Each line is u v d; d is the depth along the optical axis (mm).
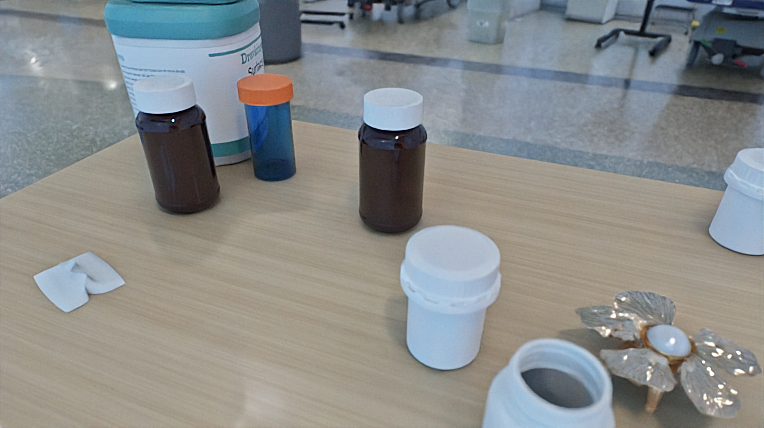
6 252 380
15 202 442
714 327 323
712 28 3764
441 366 287
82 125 2848
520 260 381
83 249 385
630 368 252
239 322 321
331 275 362
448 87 3540
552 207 449
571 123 2987
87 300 335
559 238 407
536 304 339
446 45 4593
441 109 3158
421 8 5635
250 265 371
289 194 462
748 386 283
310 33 4929
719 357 266
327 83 3576
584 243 402
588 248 396
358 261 377
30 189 462
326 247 392
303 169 505
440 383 282
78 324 317
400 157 366
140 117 387
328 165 514
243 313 328
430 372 289
